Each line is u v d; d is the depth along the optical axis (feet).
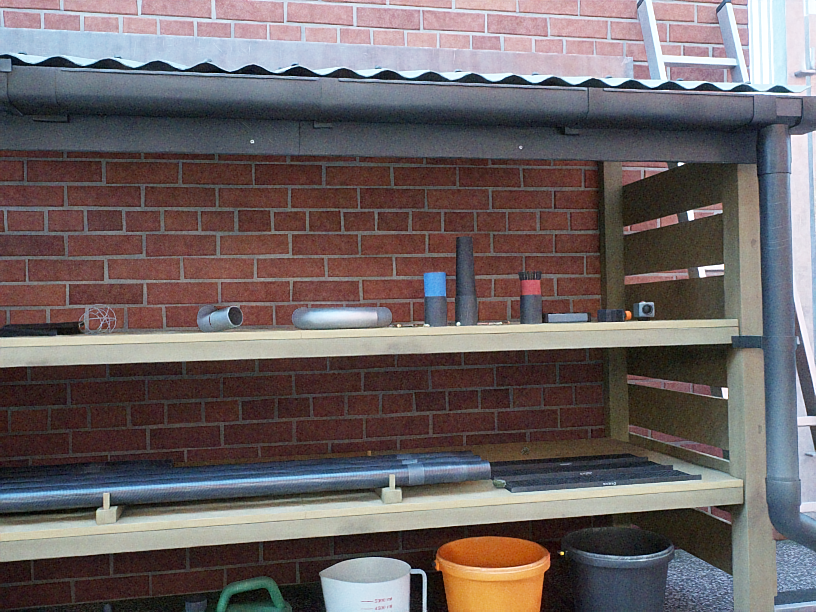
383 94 5.298
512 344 6.146
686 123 5.887
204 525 5.660
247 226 8.316
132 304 8.086
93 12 8.049
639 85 6.122
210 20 8.289
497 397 8.837
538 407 8.948
